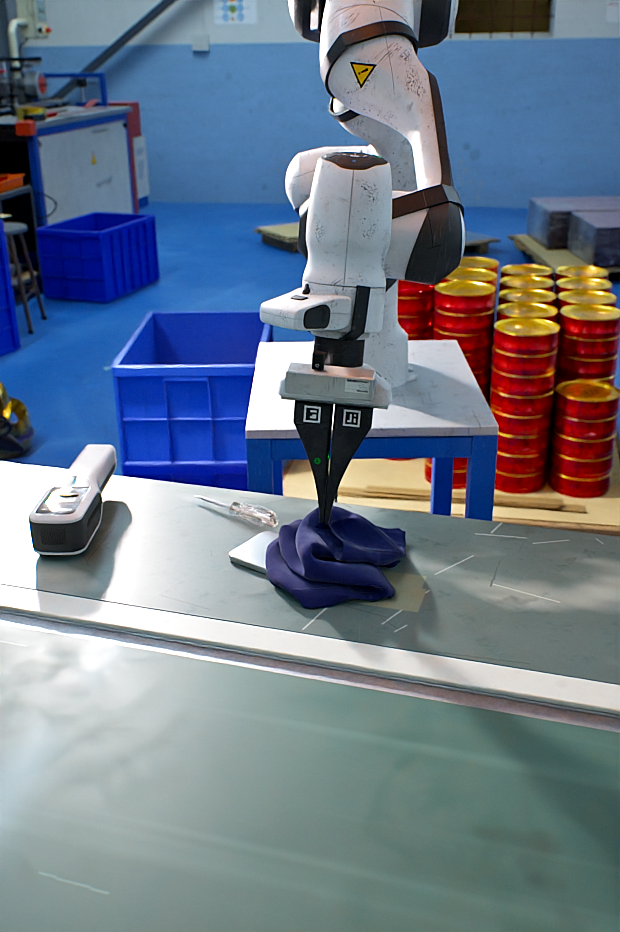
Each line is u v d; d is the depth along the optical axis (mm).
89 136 6037
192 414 2765
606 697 887
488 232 7166
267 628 1000
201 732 858
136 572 1109
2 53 8384
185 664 952
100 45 8345
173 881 706
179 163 8615
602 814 761
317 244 987
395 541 1156
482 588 1066
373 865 717
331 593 1035
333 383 976
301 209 1053
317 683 921
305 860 722
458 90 7927
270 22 8004
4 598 1061
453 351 1846
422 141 1098
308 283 1004
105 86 6583
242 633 992
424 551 1145
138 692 912
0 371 4271
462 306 2703
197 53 8214
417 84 1107
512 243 6768
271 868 716
